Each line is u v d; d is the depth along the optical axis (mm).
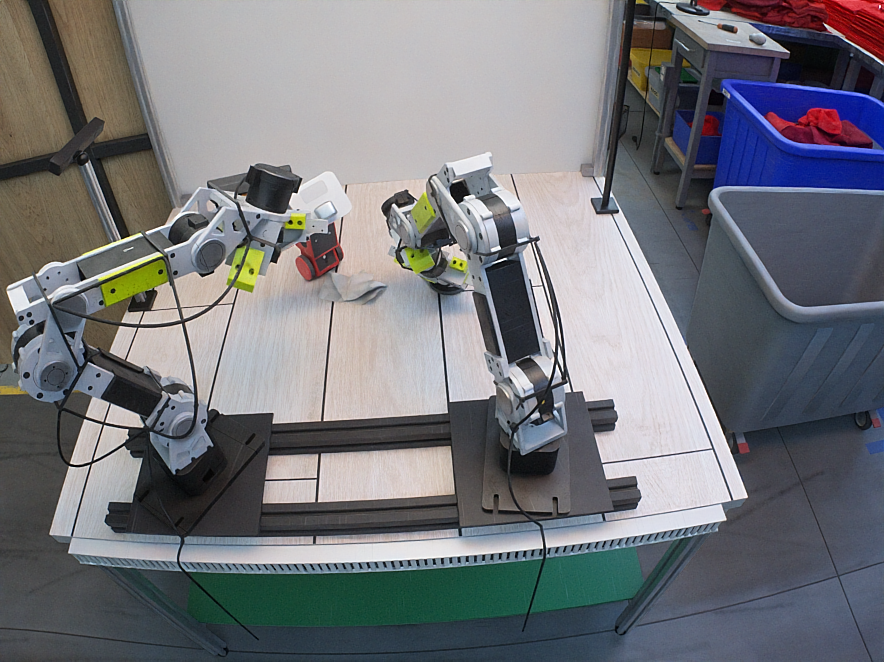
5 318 1846
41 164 1416
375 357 1115
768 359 1491
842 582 1491
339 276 1238
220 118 1379
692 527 855
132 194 1566
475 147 1508
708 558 1612
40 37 1186
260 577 1390
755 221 1779
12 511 1712
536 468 855
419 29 1272
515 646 1465
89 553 816
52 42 1177
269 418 960
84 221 1607
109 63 1277
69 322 560
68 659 1367
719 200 1658
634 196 2985
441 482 923
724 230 1595
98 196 1028
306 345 1141
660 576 1147
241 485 868
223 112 1368
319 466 947
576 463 887
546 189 1515
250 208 704
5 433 1959
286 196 731
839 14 2642
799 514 1682
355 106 1399
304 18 1225
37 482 1808
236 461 888
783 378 1545
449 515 838
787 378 1545
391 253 1175
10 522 1680
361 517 838
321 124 1424
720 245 1682
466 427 942
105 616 1479
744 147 2280
